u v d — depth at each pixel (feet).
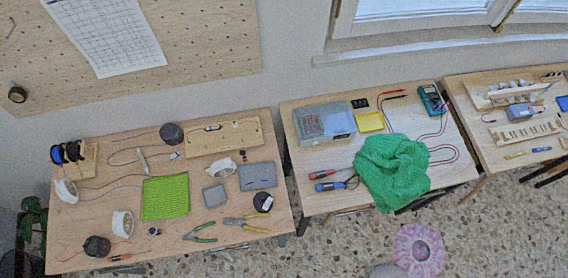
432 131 3.767
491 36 3.466
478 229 5.785
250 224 3.282
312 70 3.449
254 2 2.350
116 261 3.064
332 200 3.354
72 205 3.299
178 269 5.347
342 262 5.484
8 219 5.095
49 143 3.574
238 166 3.504
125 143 3.655
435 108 3.776
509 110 3.765
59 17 2.003
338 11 2.803
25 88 2.531
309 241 5.629
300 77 3.522
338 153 3.602
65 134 3.492
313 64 3.225
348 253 5.554
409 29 3.258
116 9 2.094
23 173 4.085
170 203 3.299
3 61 2.169
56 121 3.221
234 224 3.262
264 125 3.813
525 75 4.101
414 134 3.741
